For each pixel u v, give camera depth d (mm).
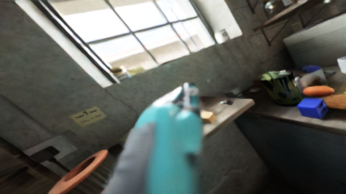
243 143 540
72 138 281
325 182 314
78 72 308
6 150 242
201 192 446
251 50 577
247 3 568
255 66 585
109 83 428
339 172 253
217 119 209
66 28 426
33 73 274
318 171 305
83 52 431
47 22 354
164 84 399
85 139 310
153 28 548
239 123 482
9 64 260
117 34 483
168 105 56
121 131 344
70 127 299
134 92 360
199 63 456
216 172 476
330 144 222
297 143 292
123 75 375
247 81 560
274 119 287
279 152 393
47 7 398
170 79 407
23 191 226
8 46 260
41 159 227
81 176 141
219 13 570
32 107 272
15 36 265
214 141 475
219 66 495
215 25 637
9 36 261
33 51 275
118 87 344
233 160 513
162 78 396
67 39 401
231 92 404
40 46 280
